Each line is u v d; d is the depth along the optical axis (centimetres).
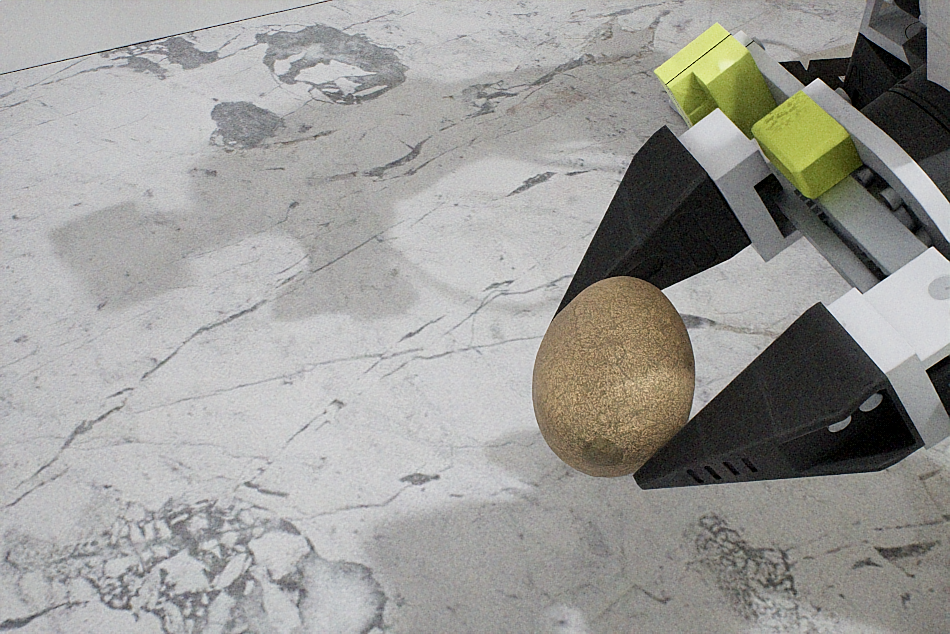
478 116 72.5
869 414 22.7
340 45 79.5
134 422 52.2
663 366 23.8
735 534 47.5
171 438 51.4
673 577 45.8
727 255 28.5
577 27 81.7
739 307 58.5
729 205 27.3
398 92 74.7
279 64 77.5
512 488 49.3
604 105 73.6
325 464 50.3
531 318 57.8
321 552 46.7
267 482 49.5
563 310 26.3
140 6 77.7
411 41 80.0
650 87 75.3
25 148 69.5
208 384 54.1
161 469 50.1
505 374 54.7
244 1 81.3
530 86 75.4
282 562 46.3
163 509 48.4
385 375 54.6
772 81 28.4
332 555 46.6
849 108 24.5
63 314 57.8
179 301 58.7
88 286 59.5
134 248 62.0
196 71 76.7
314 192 66.1
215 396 53.5
